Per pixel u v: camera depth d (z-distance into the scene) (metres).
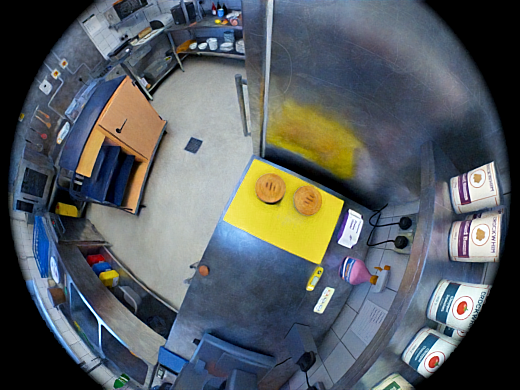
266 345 0.493
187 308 0.535
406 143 0.258
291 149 0.571
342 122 0.330
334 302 0.541
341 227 0.598
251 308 0.544
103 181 0.945
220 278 0.574
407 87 0.153
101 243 1.262
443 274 0.113
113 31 0.787
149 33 1.236
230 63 2.079
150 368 0.394
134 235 1.457
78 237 0.929
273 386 0.407
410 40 0.081
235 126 1.757
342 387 0.089
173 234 1.474
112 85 0.766
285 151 0.606
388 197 0.508
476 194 0.084
